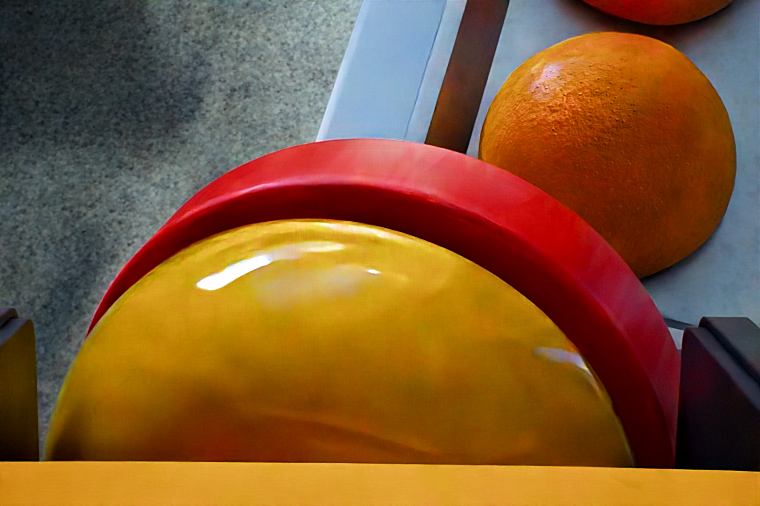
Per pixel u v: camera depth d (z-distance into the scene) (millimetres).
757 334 157
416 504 89
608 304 171
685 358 166
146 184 1386
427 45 447
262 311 155
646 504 91
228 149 1399
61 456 166
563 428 155
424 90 415
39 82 1437
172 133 1408
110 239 1362
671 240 394
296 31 1454
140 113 1419
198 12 1467
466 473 99
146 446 156
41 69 1444
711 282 409
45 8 1474
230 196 177
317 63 1437
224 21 1461
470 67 432
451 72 423
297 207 174
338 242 161
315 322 153
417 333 152
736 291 408
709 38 443
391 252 160
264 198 175
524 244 168
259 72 1435
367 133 434
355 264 158
